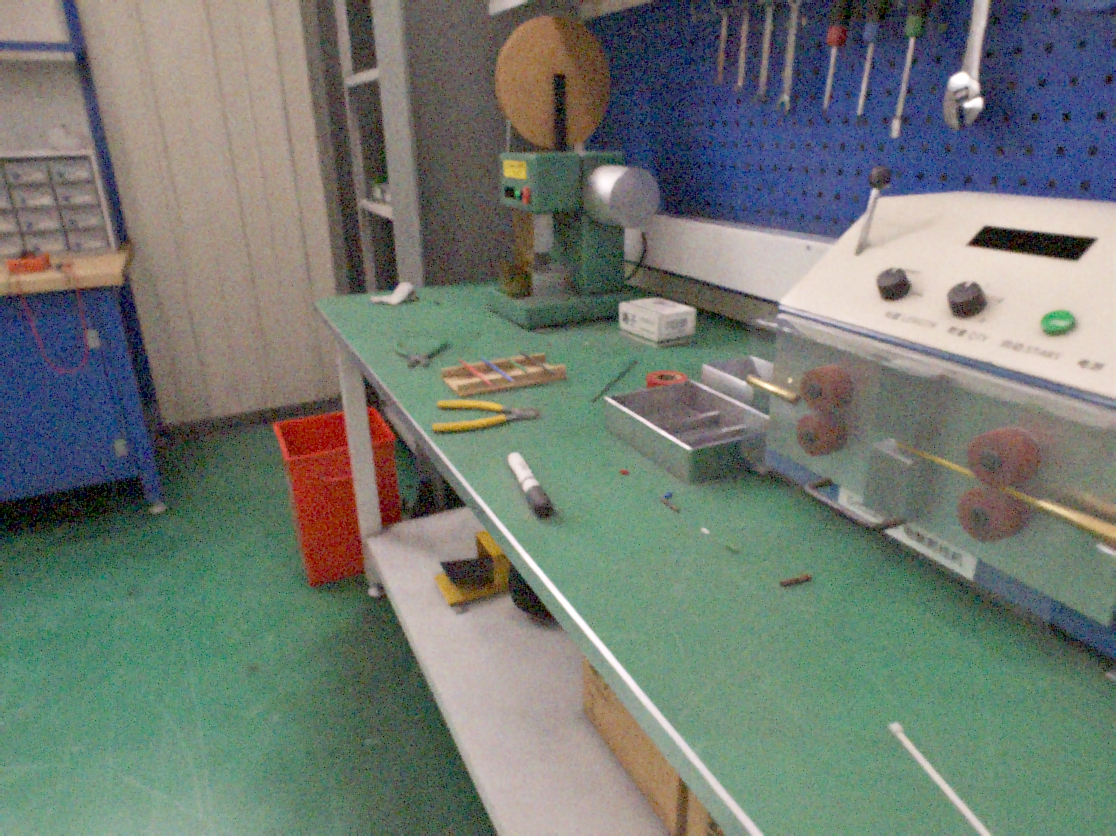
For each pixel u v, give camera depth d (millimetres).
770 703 514
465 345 1375
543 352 1324
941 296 648
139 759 1516
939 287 657
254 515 2473
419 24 1846
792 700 516
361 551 2108
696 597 631
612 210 1361
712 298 1635
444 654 1507
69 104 2585
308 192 3070
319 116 2847
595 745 1279
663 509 776
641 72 1628
